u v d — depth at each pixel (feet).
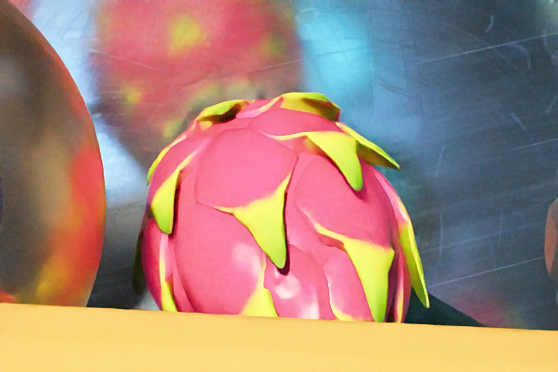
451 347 0.300
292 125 1.195
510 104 1.495
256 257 1.112
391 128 1.461
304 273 1.106
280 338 0.300
